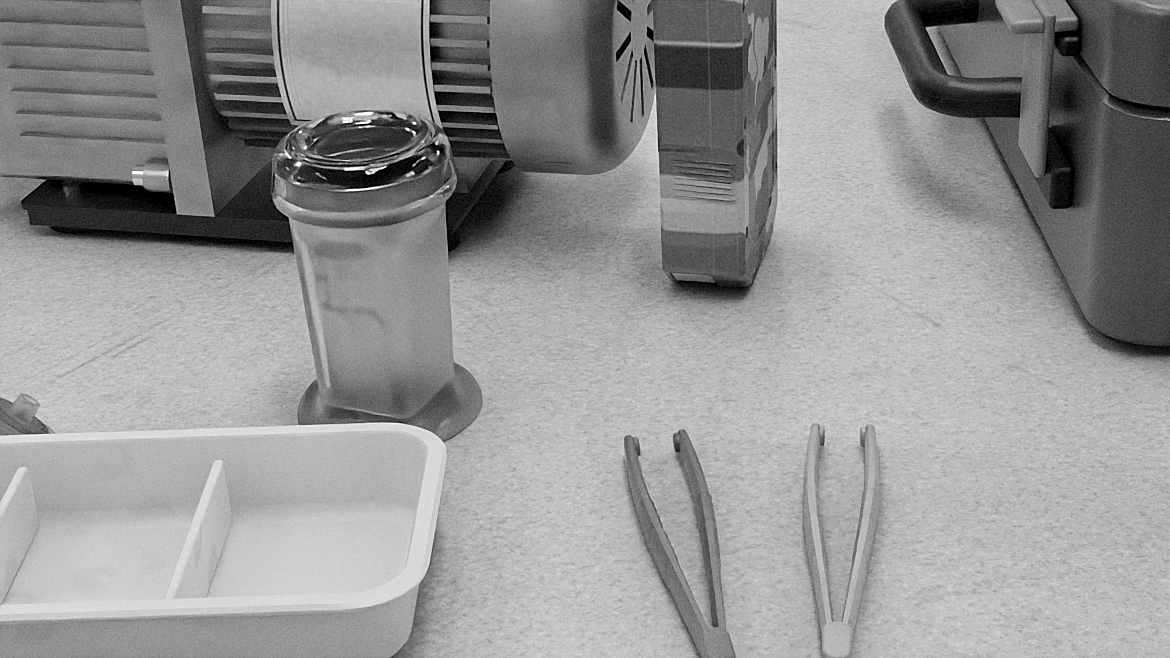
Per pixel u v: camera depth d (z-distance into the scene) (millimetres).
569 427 650
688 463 610
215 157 777
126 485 605
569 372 683
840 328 701
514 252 771
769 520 595
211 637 530
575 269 755
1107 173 650
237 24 748
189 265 776
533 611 561
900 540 582
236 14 747
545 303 731
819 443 621
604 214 798
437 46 730
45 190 812
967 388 659
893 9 835
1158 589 555
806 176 821
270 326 726
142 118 778
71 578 583
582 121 725
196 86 757
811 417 648
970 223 772
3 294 762
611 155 750
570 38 708
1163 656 529
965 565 570
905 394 658
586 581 572
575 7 706
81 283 767
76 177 800
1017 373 666
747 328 705
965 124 861
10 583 581
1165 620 543
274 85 757
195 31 753
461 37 726
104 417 673
